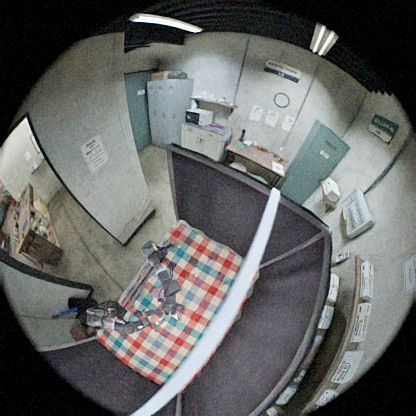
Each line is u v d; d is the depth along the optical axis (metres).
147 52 1.251
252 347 0.467
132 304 0.824
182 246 1.167
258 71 1.228
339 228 1.001
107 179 1.011
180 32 0.685
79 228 1.705
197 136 2.429
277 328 0.437
